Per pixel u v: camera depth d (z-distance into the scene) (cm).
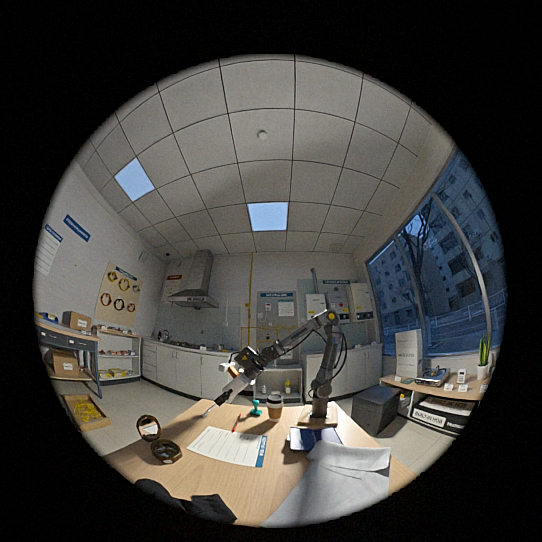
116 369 102.9
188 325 232.2
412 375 76.3
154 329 229.1
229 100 32.7
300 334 46.7
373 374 148.9
